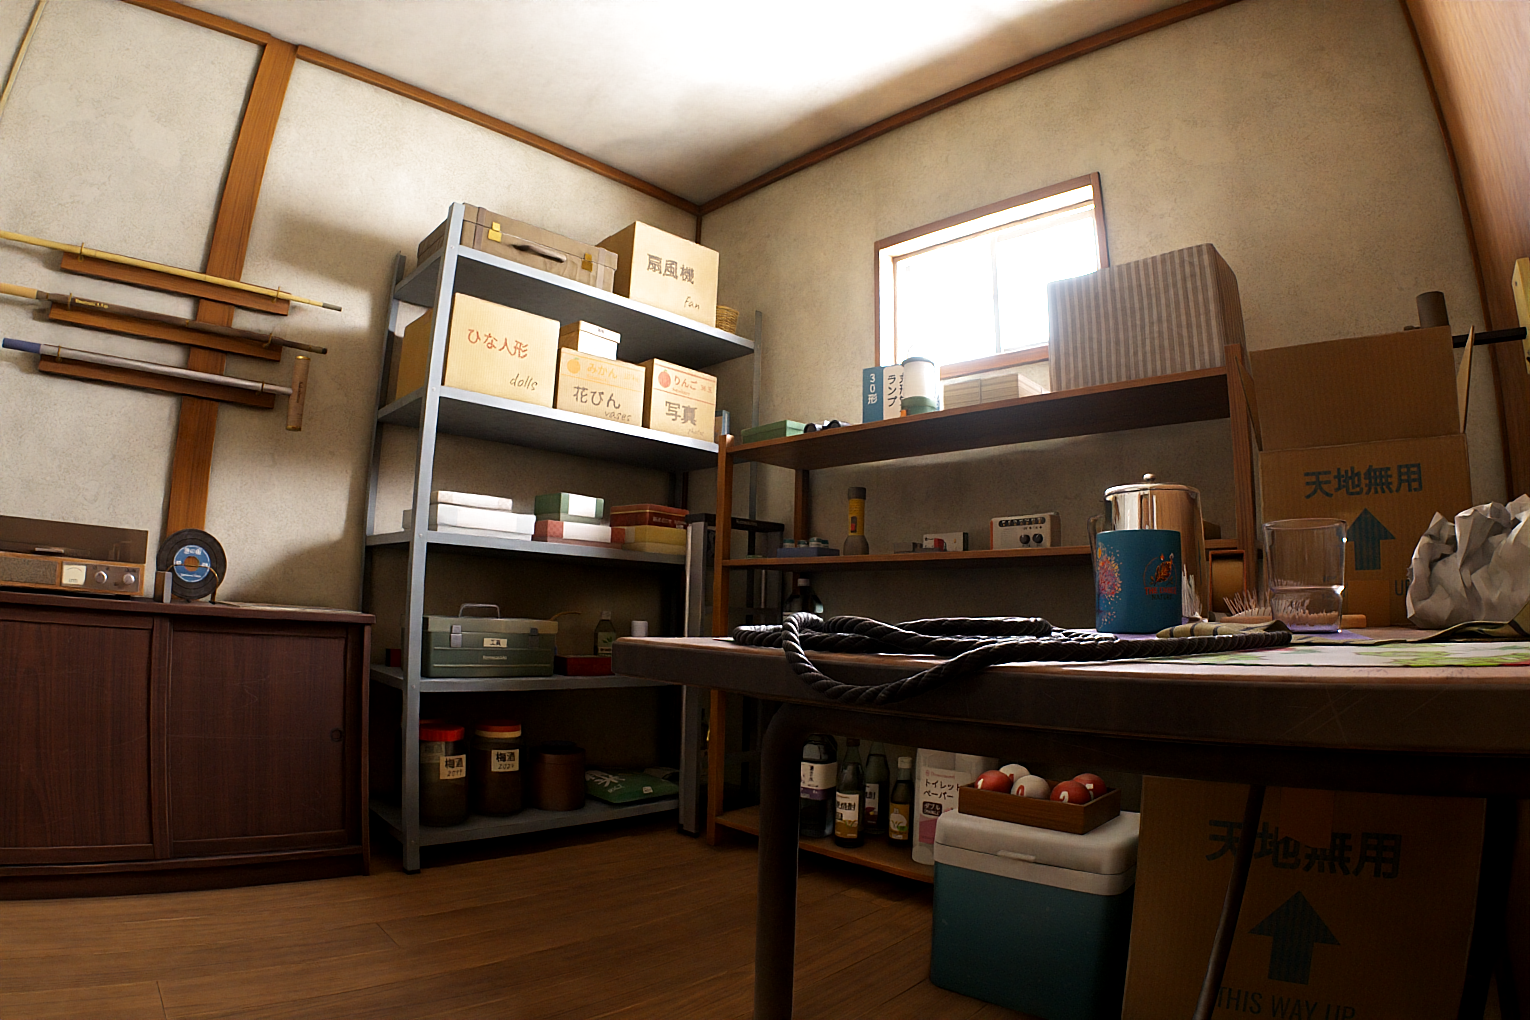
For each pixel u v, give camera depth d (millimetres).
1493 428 1424
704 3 2197
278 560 2211
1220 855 719
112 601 1502
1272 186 1834
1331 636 541
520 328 2358
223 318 2096
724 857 2338
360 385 2434
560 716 2903
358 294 2434
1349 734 212
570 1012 1305
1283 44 1802
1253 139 1871
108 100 1813
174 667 1622
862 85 2601
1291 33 1784
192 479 2020
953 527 2474
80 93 1748
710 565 2824
